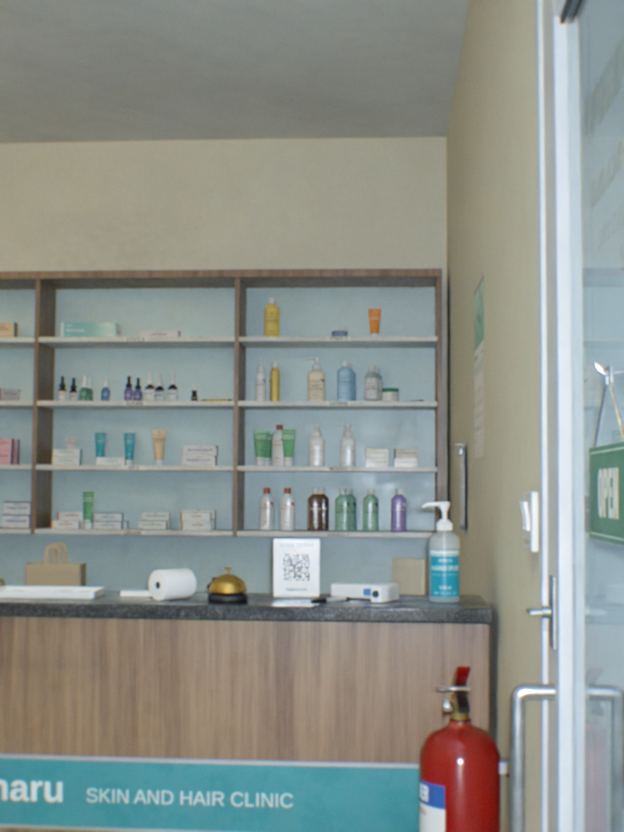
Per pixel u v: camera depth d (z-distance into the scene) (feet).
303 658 7.980
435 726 7.898
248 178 15.070
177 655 8.032
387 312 14.792
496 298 8.133
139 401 14.192
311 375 14.341
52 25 11.337
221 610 7.738
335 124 14.455
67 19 11.191
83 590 8.462
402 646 7.945
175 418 14.871
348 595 8.267
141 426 14.891
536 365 5.957
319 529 14.225
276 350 14.847
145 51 12.031
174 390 14.454
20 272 14.332
